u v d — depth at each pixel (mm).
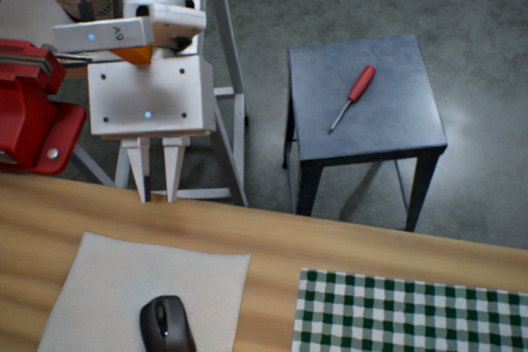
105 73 522
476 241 1471
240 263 599
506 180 1551
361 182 1607
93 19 424
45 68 638
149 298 593
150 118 516
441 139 915
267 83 1845
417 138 922
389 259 582
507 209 1506
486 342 526
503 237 1467
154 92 513
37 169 686
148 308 567
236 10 2045
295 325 558
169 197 540
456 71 1769
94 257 626
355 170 1630
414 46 1025
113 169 1745
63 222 657
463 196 1543
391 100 969
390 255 584
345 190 1600
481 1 1910
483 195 1537
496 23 1851
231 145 1734
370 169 1626
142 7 473
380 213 1549
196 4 872
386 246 589
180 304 566
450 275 564
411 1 1953
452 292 555
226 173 1258
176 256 614
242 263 599
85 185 680
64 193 678
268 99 1810
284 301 573
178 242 624
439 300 552
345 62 1027
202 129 513
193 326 571
